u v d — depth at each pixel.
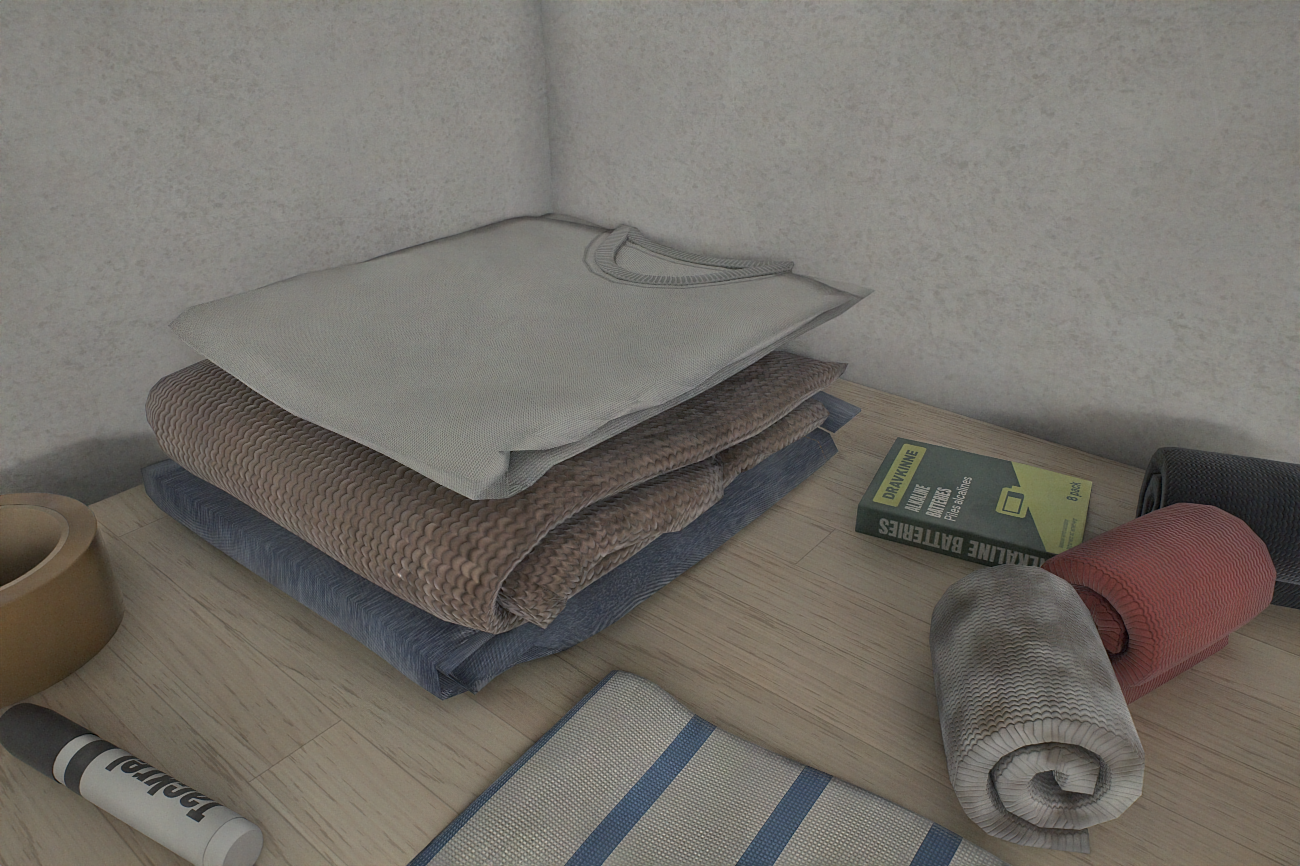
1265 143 0.460
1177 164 0.488
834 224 0.632
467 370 0.427
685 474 0.435
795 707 0.387
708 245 0.708
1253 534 0.394
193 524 0.473
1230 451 0.524
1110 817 0.315
